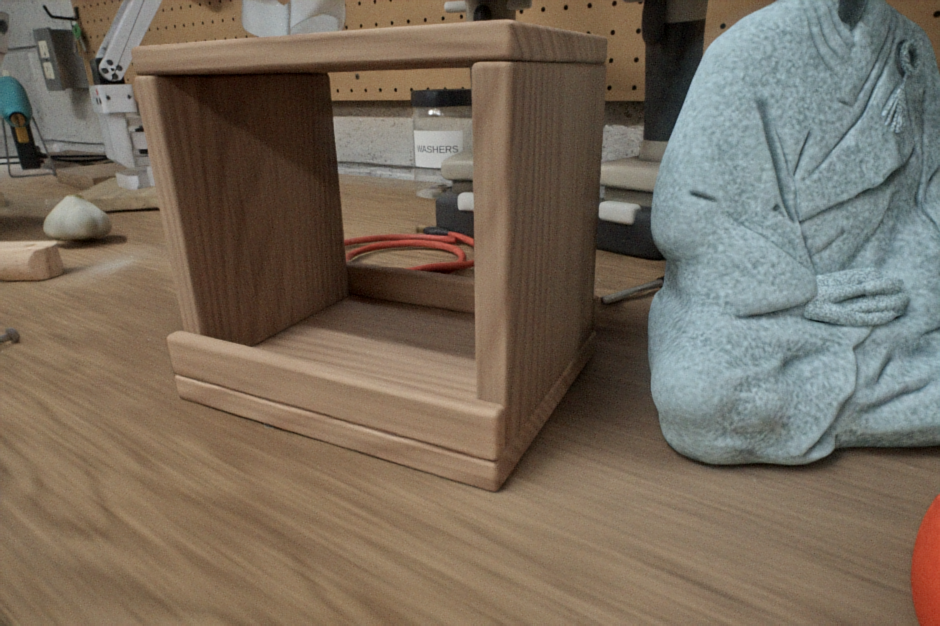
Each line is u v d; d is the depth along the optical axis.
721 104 0.200
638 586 0.159
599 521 0.183
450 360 0.262
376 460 0.215
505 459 0.197
